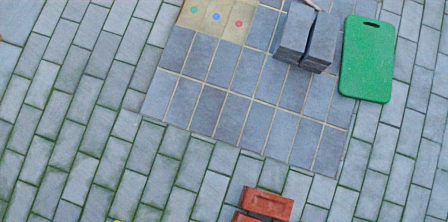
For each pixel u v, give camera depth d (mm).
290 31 1502
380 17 1679
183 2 1713
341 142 1571
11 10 1687
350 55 1605
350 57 1603
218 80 1620
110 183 1541
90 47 1651
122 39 1659
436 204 1521
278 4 1686
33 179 1543
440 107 1600
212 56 1641
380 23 1634
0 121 1588
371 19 1638
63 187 1540
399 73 1628
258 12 1678
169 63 1634
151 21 1675
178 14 1698
